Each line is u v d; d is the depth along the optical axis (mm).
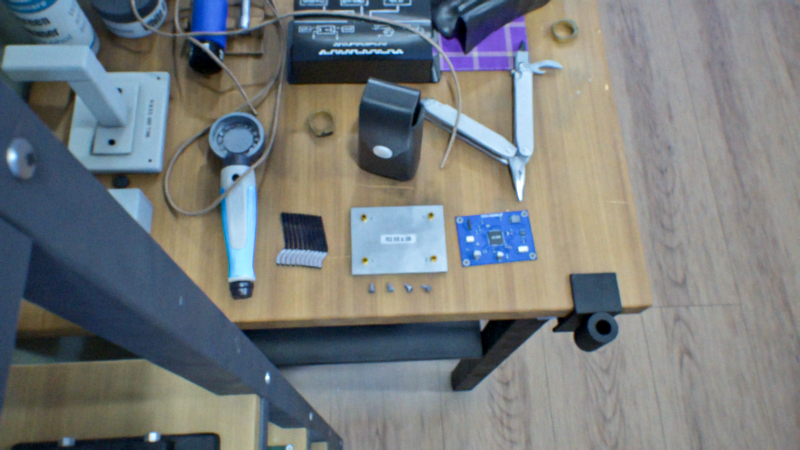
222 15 607
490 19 612
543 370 1364
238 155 552
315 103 608
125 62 614
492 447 1303
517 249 562
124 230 176
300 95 610
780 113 1625
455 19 641
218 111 599
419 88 619
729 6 1740
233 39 624
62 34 566
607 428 1328
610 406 1344
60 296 169
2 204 119
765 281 1461
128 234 179
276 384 440
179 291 225
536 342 1385
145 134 576
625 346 1392
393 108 475
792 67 1678
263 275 545
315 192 575
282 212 563
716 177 1551
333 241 559
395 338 942
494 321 852
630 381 1365
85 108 583
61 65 491
